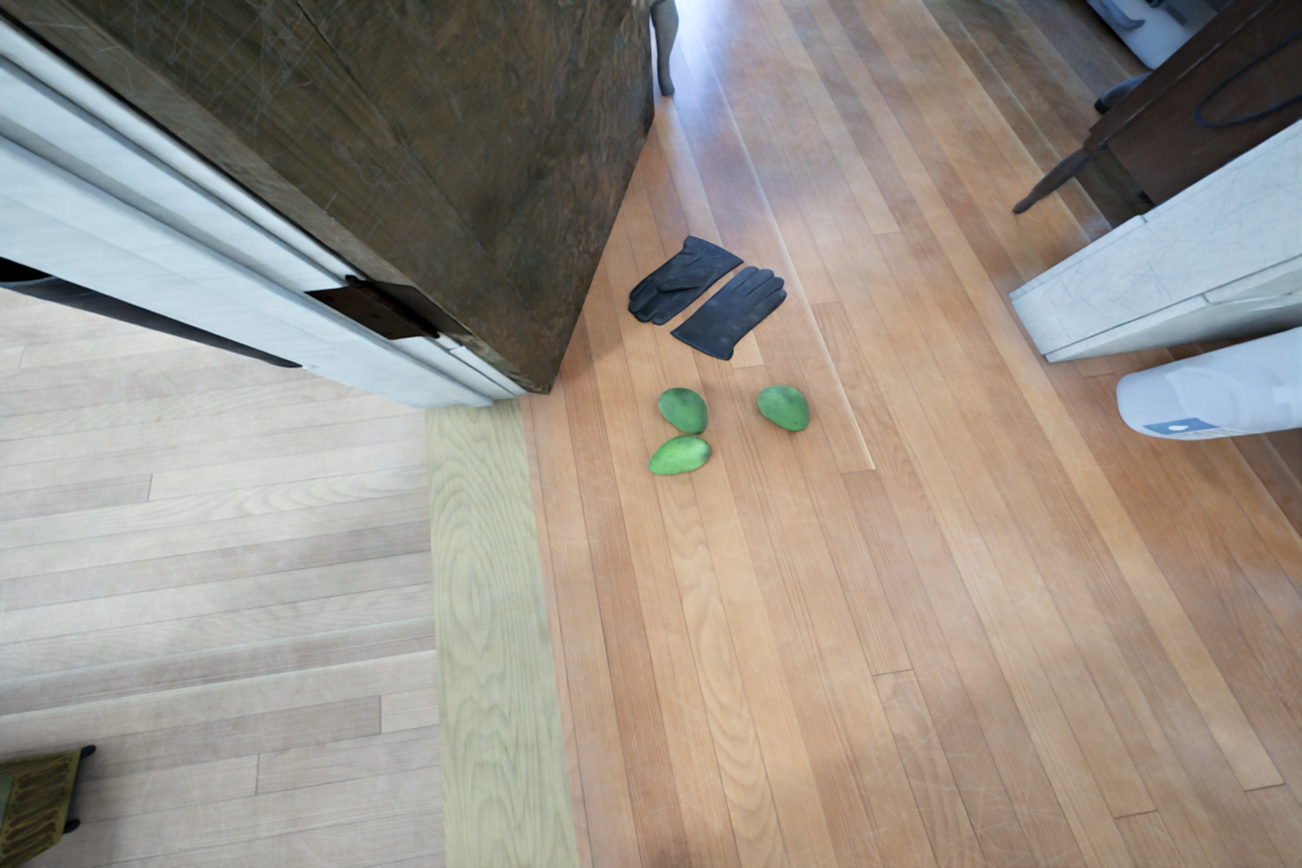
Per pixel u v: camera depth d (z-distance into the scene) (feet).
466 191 1.068
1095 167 2.453
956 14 2.925
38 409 1.978
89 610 1.691
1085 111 2.606
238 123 0.555
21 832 1.338
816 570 1.730
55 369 2.046
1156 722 1.552
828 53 2.794
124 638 1.657
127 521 1.806
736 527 1.788
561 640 1.649
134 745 1.541
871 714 1.564
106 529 1.795
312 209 0.700
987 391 1.990
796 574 1.726
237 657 1.634
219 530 1.792
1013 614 1.674
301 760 1.524
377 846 1.442
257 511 1.818
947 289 2.179
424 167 0.889
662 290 2.117
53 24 0.432
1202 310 1.474
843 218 2.335
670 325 2.115
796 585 1.712
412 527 1.793
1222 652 1.627
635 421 1.947
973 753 1.523
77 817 1.472
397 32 0.757
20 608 1.694
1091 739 1.536
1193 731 1.543
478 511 1.798
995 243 2.275
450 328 1.196
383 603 1.695
